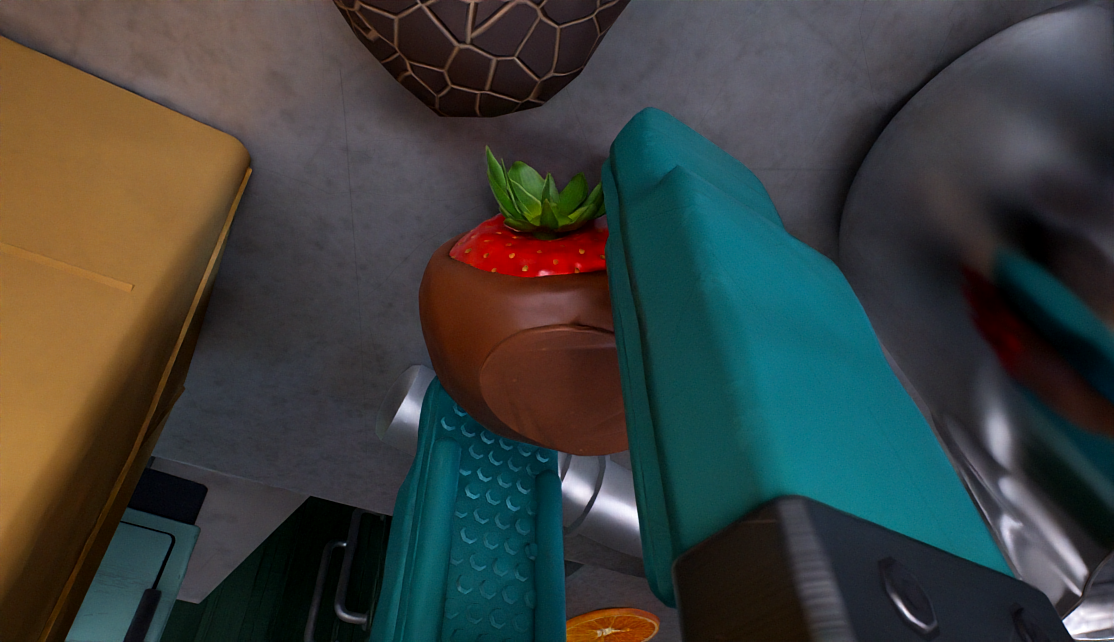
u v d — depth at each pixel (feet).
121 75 0.346
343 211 0.417
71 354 0.231
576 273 0.304
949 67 0.362
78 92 0.325
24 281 0.240
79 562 0.296
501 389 0.313
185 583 1.838
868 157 0.397
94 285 0.255
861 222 0.396
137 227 0.287
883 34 0.363
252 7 0.328
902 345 0.376
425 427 0.387
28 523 0.193
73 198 0.279
